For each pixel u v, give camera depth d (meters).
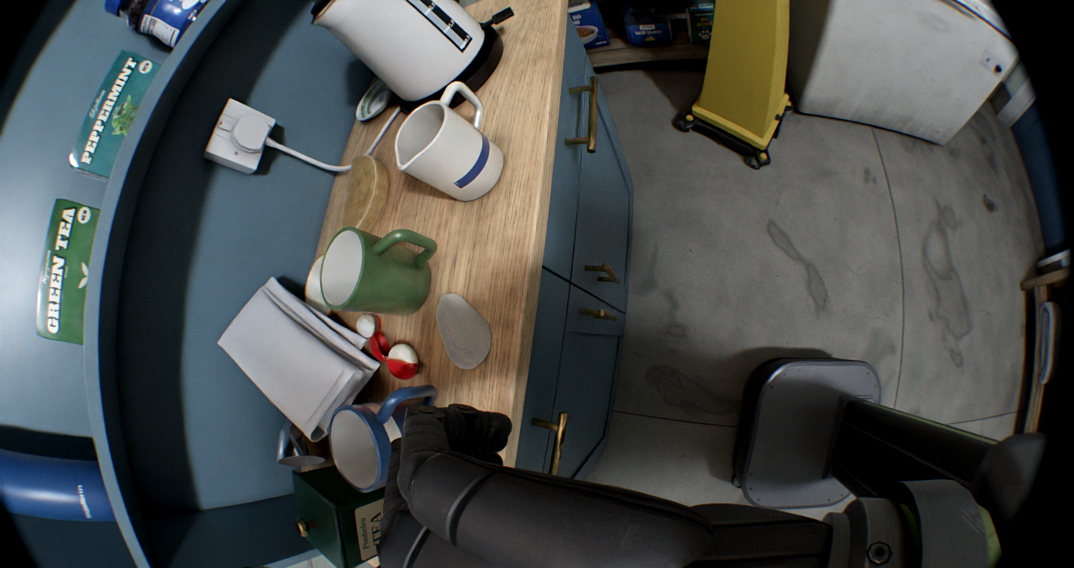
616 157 0.779
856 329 0.659
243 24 0.252
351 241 0.295
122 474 0.111
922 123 0.382
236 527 0.255
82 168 0.083
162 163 0.218
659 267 1.054
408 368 0.305
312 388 0.290
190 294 0.283
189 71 0.189
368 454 0.270
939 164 0.405
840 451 0.447
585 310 0.500
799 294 0.795
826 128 0.754
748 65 0.583
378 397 0.349
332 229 0.460
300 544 0.290
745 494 0.593
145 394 0.207
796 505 0.502
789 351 0.787
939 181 0.417
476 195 0.311
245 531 0.258
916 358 0.480
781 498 0.534
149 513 0.156
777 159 0.869
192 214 0.275
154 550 0.111
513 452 0.280
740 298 0.902
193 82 0.221
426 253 0.298
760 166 0.855
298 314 0.357
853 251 0.692
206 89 0.245
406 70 0.305
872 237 0.646
